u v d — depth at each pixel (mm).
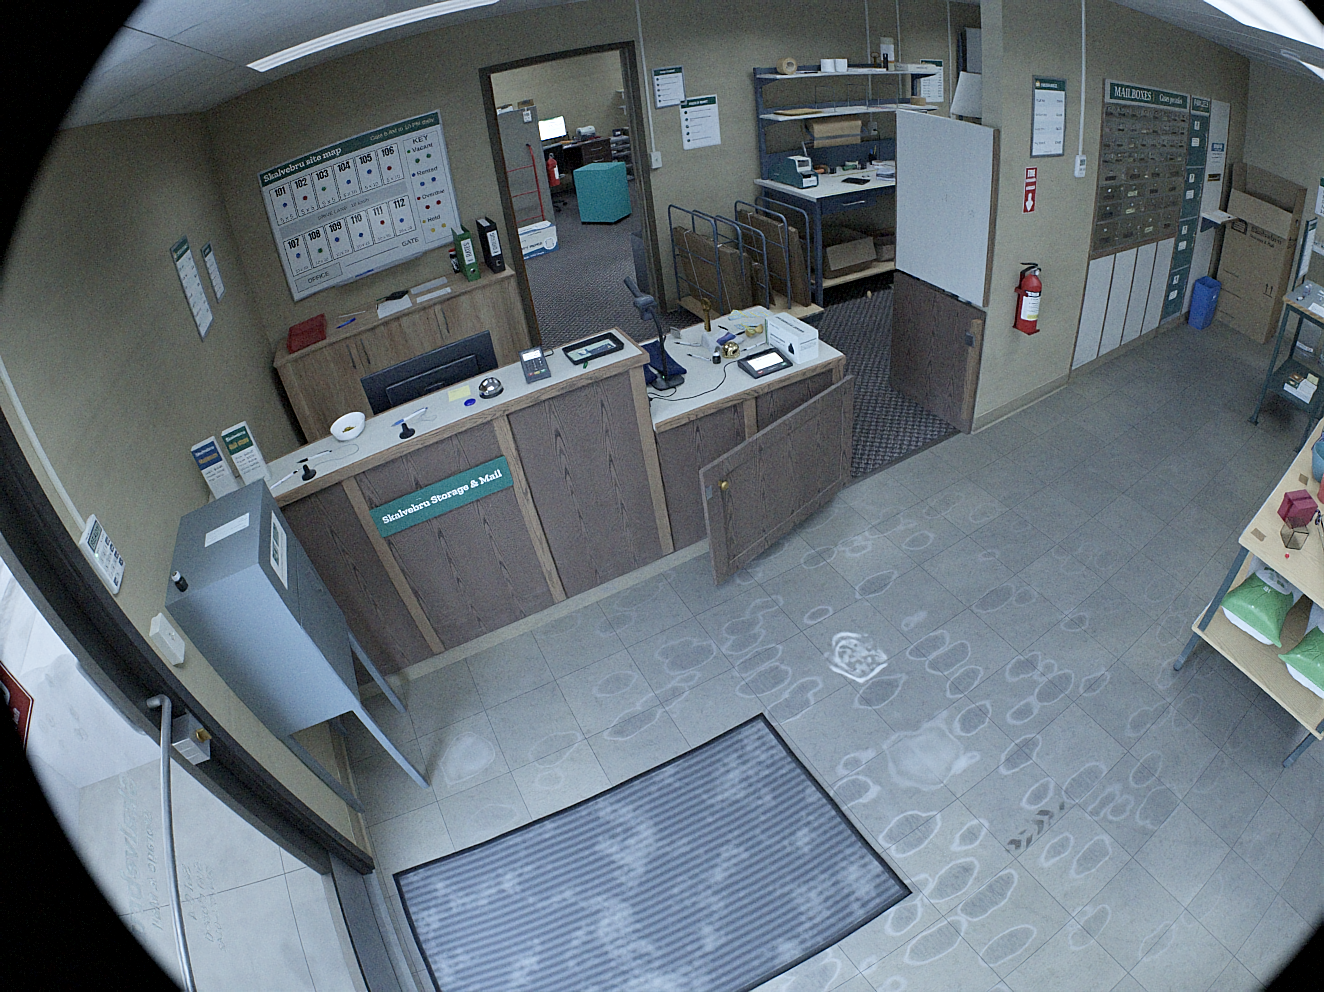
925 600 2633
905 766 2057
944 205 2965
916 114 2830
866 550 2891
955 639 2459
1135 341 4168
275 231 3190
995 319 3118
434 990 1443
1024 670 2297
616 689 2415
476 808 2012
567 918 1687
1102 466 3191
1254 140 3769
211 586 1300
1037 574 2669
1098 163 2945
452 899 1717
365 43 2651
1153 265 3788
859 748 2136
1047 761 1976
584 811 2003
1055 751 2001
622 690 2410
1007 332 3226
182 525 1497
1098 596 2523
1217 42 2958
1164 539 2722
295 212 3206
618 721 2300
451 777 2110
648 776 2106
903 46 4686
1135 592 2505
